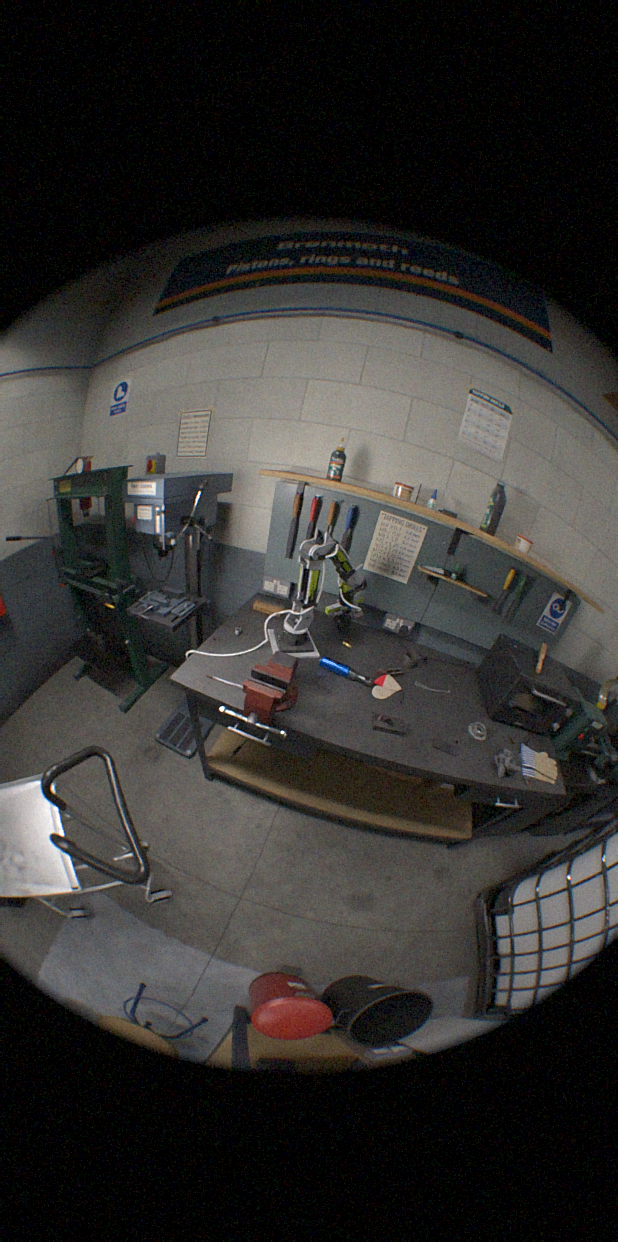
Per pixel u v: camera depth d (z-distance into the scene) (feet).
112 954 1.306
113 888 2.437
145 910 2.338
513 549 2.437
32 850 0.919
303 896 3.179
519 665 2.776
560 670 2.962
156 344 2.224
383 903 3.091
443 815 3.976
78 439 3.618
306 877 3.480
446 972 1.531
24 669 4.464
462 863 3.638
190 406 3.078
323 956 2.217
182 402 3.043
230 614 5.283
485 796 2.526
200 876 3.165
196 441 3.452
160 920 2.279
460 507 2.993
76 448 3.726
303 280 1.173
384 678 3.372
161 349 2.316
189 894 2.843
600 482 1.631
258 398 2.851
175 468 3.827
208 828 3.922
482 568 3.240
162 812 3.925
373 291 1.166
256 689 2.329
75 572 4.358
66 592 5.388
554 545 2.636
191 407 3.088
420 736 2.765
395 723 2.776
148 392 2.946
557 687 2.552
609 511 1.777
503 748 2.628
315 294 1.409
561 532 2.474
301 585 3.249
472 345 1.379
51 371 1.532
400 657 3.905
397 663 3.774
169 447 3.603
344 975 1.862
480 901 2.662
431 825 3.814
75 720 4.802
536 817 3.282
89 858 0.959
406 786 4.474
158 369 2.620
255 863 3.571
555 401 1.310
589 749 2.708
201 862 3.378
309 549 2.791
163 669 6.554
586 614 2.850
